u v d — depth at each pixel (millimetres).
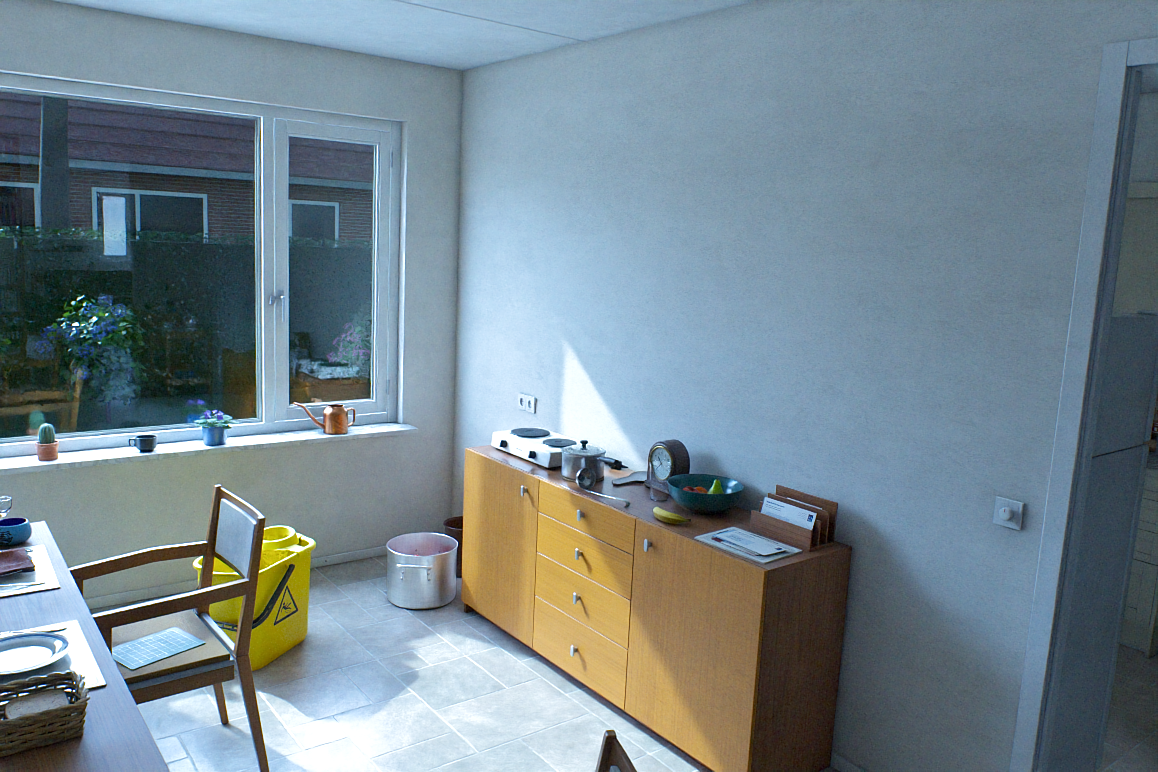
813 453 3102
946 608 2732
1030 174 2456
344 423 4590
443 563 4252
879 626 2927
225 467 4353
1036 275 2460
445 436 5085
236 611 3508
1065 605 2457
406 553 4496
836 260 2981
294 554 3700
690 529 3081
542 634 3694
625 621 3258
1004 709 2601
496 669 3693
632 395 3849
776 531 3010
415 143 4706
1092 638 2854
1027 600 2530
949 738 2746
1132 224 4251
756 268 3259
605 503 3343
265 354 4461
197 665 2676
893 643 2888
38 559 2610
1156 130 4429
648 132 3674
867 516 2941
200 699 3339
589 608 3427
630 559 3216
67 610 2291
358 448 4769
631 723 3325
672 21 3527
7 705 1729
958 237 2634
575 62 4030
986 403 2595
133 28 3828
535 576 3714
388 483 4909
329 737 3133
